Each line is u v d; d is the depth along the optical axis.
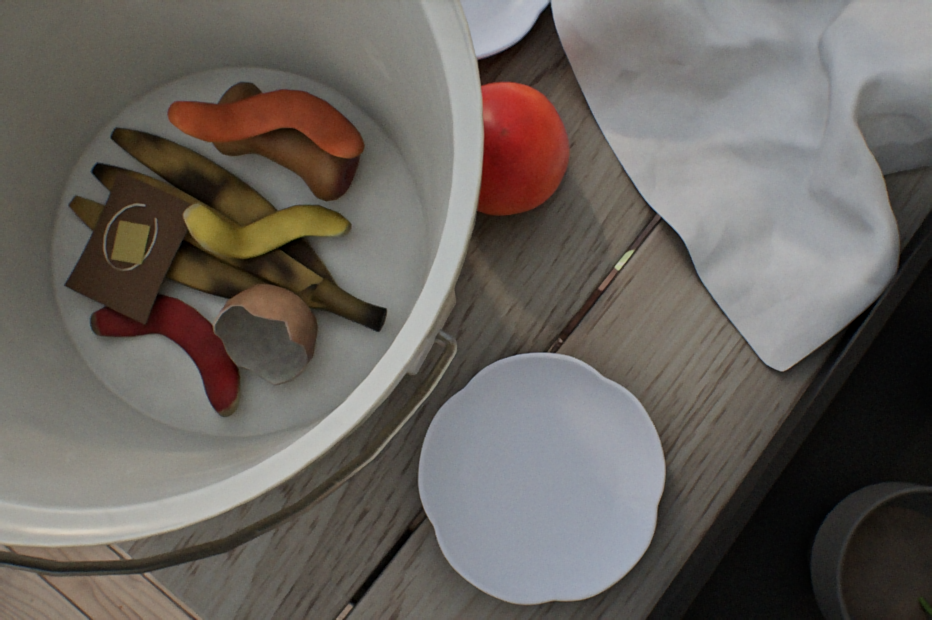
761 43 0.407
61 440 0.323
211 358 0.403
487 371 0.391
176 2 0.367
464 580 0.397
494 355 0.409
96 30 0.367
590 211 0.417
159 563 0.261
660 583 0.397
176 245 0.396
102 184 0.410
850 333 0.399
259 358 0.400
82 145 0.413
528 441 0.398
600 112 0.420
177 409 0.404
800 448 0.403
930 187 0.419
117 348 0.407
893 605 0.360
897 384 0.406
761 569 0.396
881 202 0.383
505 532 0.393
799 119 0.410
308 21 0.366
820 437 0.403
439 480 0.391
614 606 0.396
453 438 0.395
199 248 0.403
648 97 0.419
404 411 0.264
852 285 0.387
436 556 0.398
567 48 0.402
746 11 0.423
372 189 0.416
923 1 0.392
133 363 0.406
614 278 0.416
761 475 0.364
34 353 0.371
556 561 0.391
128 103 0.418
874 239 0.385
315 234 0.399
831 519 0.355
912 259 0.374
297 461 0.248
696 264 0.408
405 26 0.297
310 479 0.402
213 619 0.395
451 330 0.410
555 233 0.416
